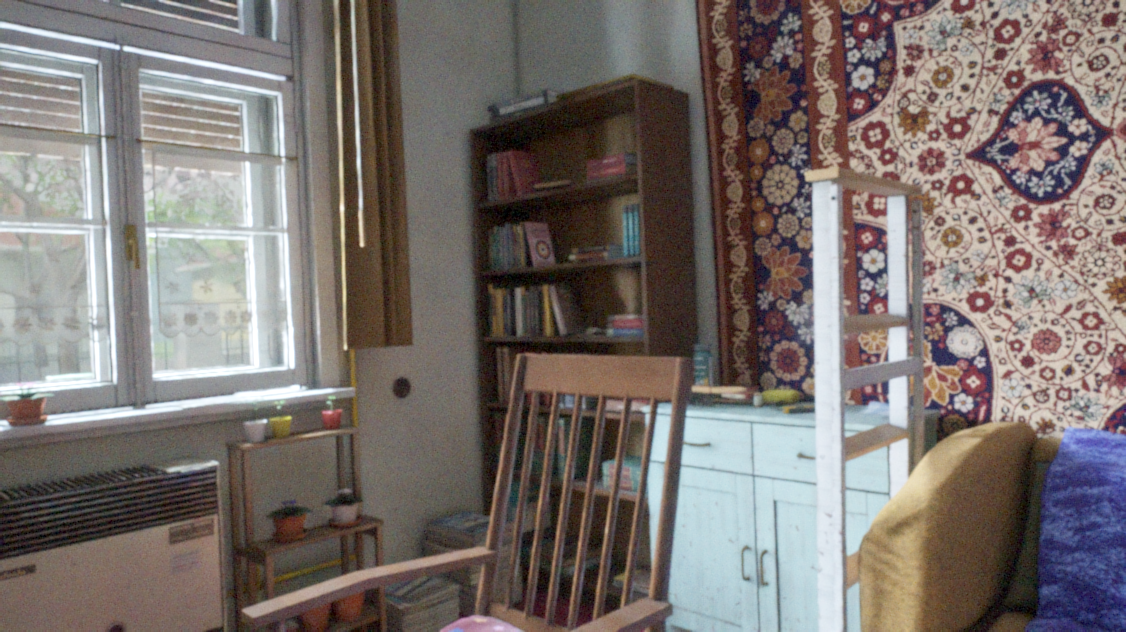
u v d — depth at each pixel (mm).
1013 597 1677
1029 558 1692
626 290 3093
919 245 1846
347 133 2697
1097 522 1621
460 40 3296
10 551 1941
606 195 3062
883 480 2002
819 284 1590
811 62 2509
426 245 3150
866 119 2392
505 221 3398
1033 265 2090
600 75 3176
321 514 2796
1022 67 2093
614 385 1515
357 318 2694
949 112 2225
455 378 3242
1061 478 1737
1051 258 2057
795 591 2197
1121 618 1517
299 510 2438
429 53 3179
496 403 3253
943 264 2254
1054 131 2044
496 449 3312
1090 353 2001
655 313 2684
